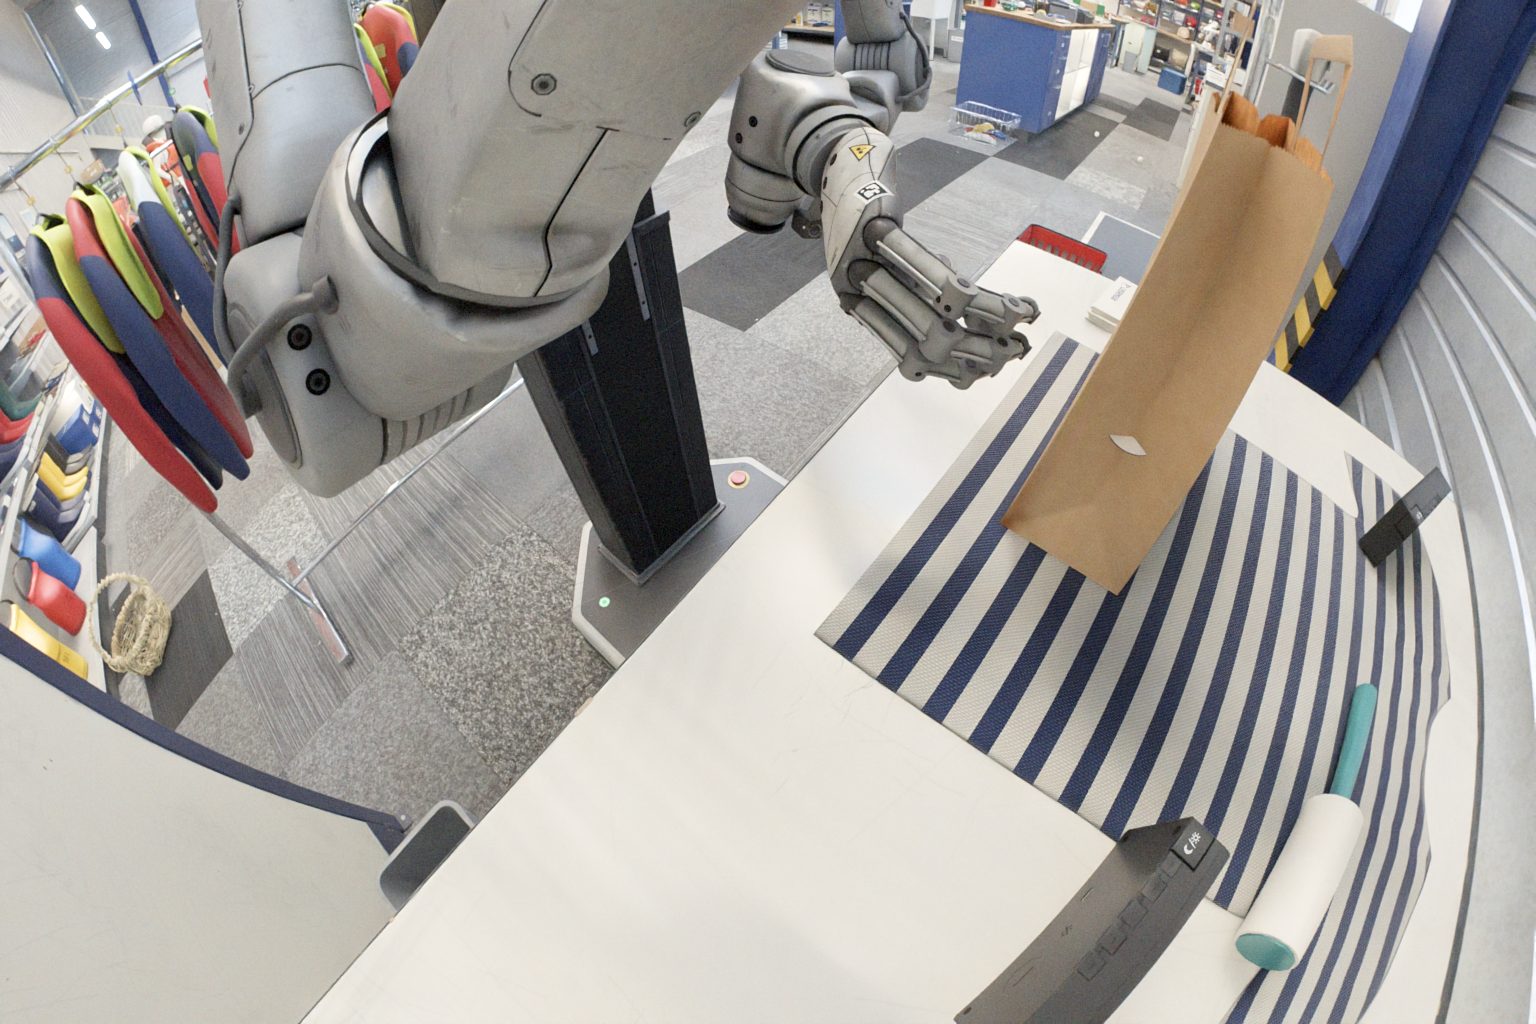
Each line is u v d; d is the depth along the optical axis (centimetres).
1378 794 22.5
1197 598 33.3
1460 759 21.5
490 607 133.2
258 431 179.3
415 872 73.5
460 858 25.1
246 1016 22.7
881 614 33.8
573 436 75.1
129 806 29.0
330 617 130.2
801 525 38.1
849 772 28.6
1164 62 676.7
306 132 12.4
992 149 318.6
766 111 32.2
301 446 14.8
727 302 206.4
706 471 106.9
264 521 150.8
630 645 100.4
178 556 141.8
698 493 108.8
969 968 21.9
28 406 111.4
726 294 209.7
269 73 10.5
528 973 21.7
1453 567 32.4
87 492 147.8
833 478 40.4
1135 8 646.5
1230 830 24.0
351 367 13.0
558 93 7.4
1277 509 37.5
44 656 26.0
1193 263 19.7
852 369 181.8
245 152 11.4
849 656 32.4
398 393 13.8
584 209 10.7
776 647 33.0
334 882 60.0
